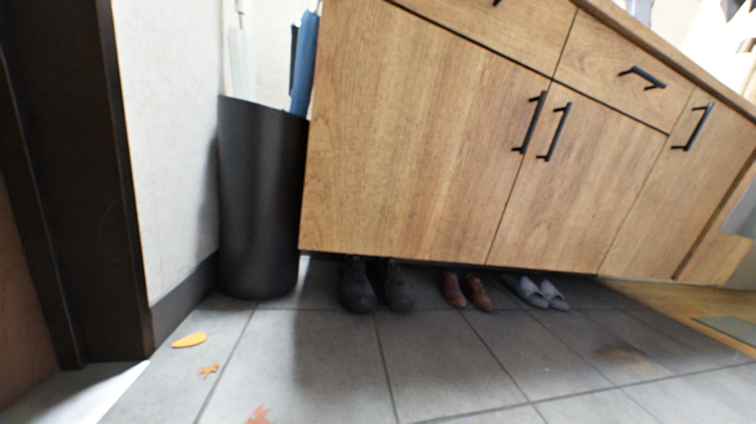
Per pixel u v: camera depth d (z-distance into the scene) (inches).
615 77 20.88
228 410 13.06
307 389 15.15
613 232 28.53
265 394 14.29
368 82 15.57
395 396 15.99
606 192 25.72
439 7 15.23
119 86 10.49
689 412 20.42
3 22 8.59
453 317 26.73
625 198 26.97
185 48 14.82
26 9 8.73
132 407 12.25
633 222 28.96
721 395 23.61
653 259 33.24
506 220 23.09
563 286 44.99
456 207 20.93
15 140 9.51
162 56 13.07
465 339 23.42
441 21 15.54
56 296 11.74
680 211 30.99
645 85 22.13
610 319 35.25
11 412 10.95
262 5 23.55
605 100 21.44
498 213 22.50
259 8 23.57
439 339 22.58
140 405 12.41
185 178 16.53
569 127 21.36
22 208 10.27
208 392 13.72
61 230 11.23
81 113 10.07
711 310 50.63
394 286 26.80
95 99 10.04
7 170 9.74
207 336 17.35
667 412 19.87
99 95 10.03
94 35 9.41
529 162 21.46
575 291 43.74
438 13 15.33
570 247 27.24
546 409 17.57
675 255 34.57
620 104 22.08
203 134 18.03
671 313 43.45
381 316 24.07
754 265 76.16
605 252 29.48
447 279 31.80
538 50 18.06
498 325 27.14
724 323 43.91
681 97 23.96
